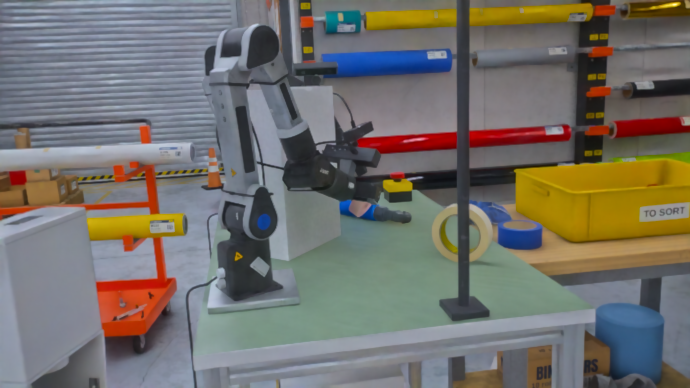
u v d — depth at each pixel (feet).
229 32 3.111
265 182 3.837
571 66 12.260
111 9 22.833
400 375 4.549
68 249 6.145
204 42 23.605
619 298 10.146
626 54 12.441
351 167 3.818
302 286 3.393
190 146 9.222
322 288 3.347
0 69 22.641
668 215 4.816
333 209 4.304
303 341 2.700
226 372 2.689
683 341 8.552
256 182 3.145
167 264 13.111
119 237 8.849
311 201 4.041
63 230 6.071
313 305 3.110
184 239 15.075
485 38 11.887
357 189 3.797
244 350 2.650
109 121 9.918
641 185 5.968
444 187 11.709
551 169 5.813
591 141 12.243
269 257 3.255
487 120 12.237
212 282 3.410
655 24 12.411
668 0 11.762
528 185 5.498
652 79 12.648
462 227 2.828
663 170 5.965
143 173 24.218
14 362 5.561
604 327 5.998
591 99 12.058
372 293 3.238
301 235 3.973
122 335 8.629
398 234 4.365
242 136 3.050
